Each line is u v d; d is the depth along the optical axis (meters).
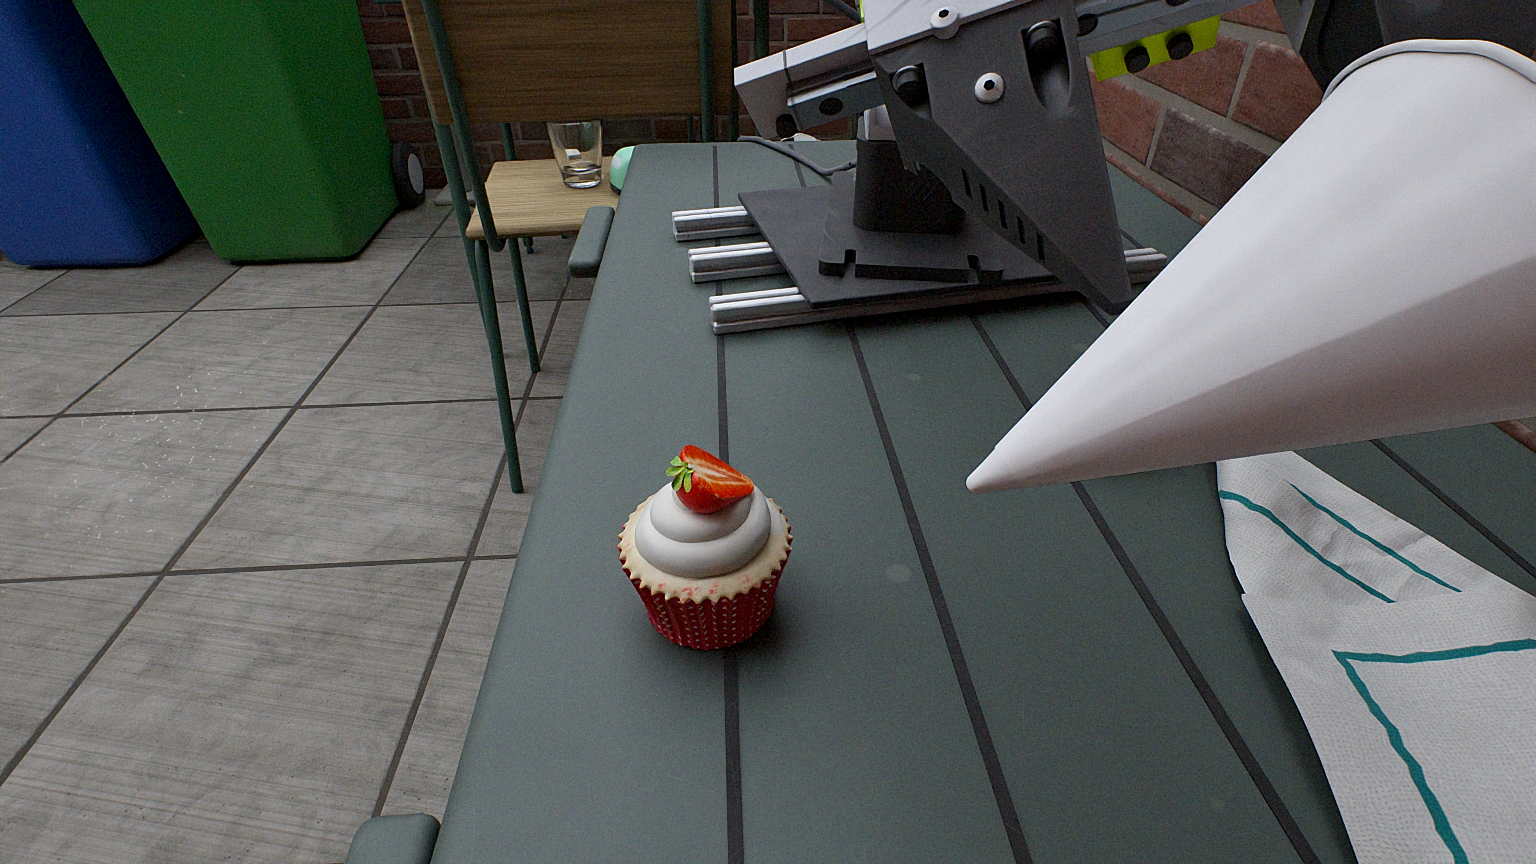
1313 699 0.267
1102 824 0.244
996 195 0.160
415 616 1.081
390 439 1.430
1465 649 0.280
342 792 0.872
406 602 1.102
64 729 0.936
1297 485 0.382
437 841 0.244
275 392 1.563
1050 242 0.154
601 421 0.428
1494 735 0.251
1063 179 0.152
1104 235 0.150
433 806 0.858
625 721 0.274
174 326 1.795
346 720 0.947
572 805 0.249
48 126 1.801
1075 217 0.152
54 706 0.963
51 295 1.931
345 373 1.625
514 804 0.249
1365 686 0.275
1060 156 0.153
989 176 0.157
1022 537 0.353
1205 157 0.725
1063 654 0.299
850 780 0.256
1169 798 0.251
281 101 1.810
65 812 0.852
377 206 2.241
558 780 0.256
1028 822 0.245
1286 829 0.243
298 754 0.910
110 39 1.691
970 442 0.413
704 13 0.923
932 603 0.320
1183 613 0.316
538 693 0.283
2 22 1.657
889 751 0.265
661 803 0.249
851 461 0.399
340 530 1.227
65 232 1.972
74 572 1.149
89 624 1.068
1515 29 0.130
